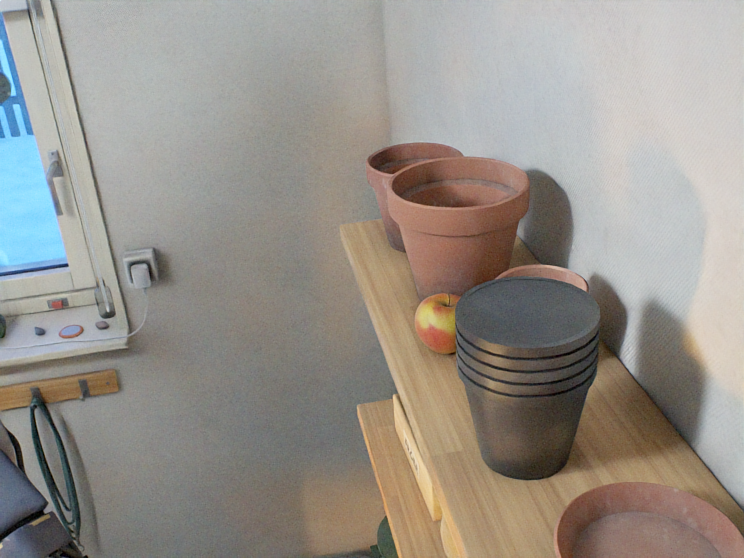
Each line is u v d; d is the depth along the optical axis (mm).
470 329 643
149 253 1900
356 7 1775
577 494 677
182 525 2308
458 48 1251
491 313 662
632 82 729
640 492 650
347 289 2072
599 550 619
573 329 634
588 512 642
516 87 1024
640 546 619
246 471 2265
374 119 1891
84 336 1976
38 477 2155
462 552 641
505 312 662
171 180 1870
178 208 1901
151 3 1699
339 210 1975
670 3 649
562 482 691
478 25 1138
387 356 888
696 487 675
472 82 1206
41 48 1710
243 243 1968
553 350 617
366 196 1971
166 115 1804
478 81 1176
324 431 2253
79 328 1997
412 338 898
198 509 2293
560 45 872
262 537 2379
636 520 642
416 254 910
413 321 928
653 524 637
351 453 2302
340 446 2285
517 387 633
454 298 858
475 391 659
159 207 1892
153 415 2134
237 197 1915
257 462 2259
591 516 643
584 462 710
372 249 1091
